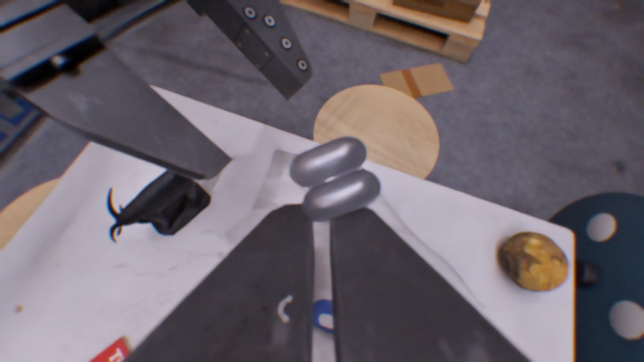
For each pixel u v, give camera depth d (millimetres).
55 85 101
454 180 1146
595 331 566
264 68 169
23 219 562
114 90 111
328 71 1352
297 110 1255
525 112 1297
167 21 1446
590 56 1456
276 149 344
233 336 51
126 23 129
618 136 1262
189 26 1437
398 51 1421
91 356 253
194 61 1346
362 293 60
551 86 1365
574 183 1160
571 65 1426
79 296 272
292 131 1210
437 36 1474
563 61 1435
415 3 1302
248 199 317
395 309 56
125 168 327
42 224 298
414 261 69
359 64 1377
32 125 1146
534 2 1613
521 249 268
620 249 575
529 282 261
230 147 343
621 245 576
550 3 1614
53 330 260
